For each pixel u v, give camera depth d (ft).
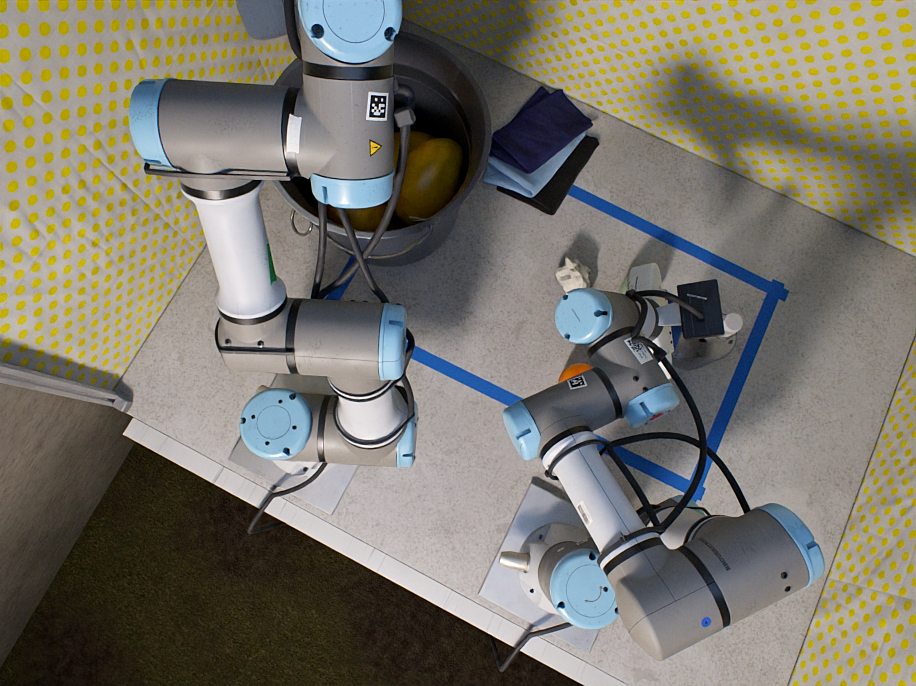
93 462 5.588
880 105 2.714
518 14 3.251
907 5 2.281
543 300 3.390
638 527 1.888
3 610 5.314
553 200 3.455
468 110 2.894
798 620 3.077
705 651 3.038
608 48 3.167
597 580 2.421
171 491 6.041
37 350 2.579
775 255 3.471
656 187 3.542
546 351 3.331
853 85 2.688
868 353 3.366
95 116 2.284
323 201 1.504
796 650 3.048
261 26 1.715
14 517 4.874
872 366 3.351
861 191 3.229
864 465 3.241
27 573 5.402
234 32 2.790
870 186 3.168
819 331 3.386
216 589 5.865
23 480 4.771
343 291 3.376
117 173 2.526
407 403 2.505
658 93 3.286
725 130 3.297
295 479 3.133
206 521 5.990
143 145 1.427
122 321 3.030
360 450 2.495
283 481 3.130
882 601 2.701
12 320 2.376
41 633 5.755
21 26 1.865
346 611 5.849
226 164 1.461
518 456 3.214
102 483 5.903
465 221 3.475
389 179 1.514
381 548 3.106
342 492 3.125
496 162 3.503
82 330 2.784
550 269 3.427
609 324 2.228
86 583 5.853
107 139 2.391
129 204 2.681
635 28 2.970
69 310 2.644
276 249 3.418
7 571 5.112
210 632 5.787
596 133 3.604
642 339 2.194
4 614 5.356
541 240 3.461
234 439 3.202
